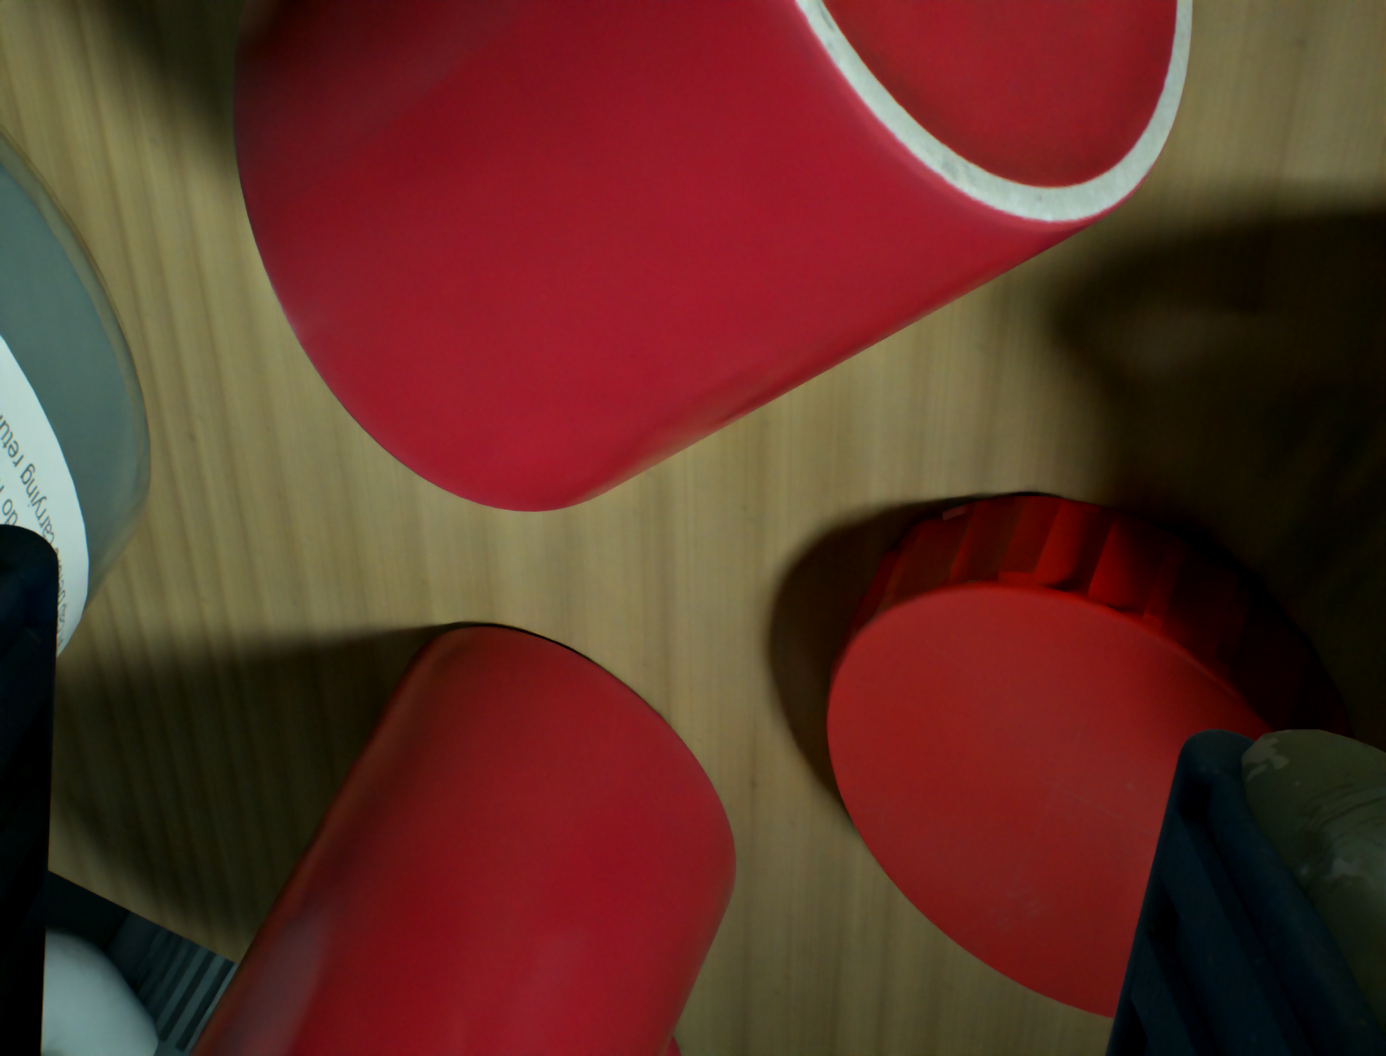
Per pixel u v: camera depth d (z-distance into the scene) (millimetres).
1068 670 367
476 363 282
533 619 456
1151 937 95
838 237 247
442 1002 411
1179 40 272
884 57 237
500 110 258
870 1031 492
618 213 255
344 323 289
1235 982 87
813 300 258
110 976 707
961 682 381
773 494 402
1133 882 392
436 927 418
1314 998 82
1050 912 408
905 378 371
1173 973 93
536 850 431
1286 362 335
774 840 465
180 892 597
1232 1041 88
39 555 88
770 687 435
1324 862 86
